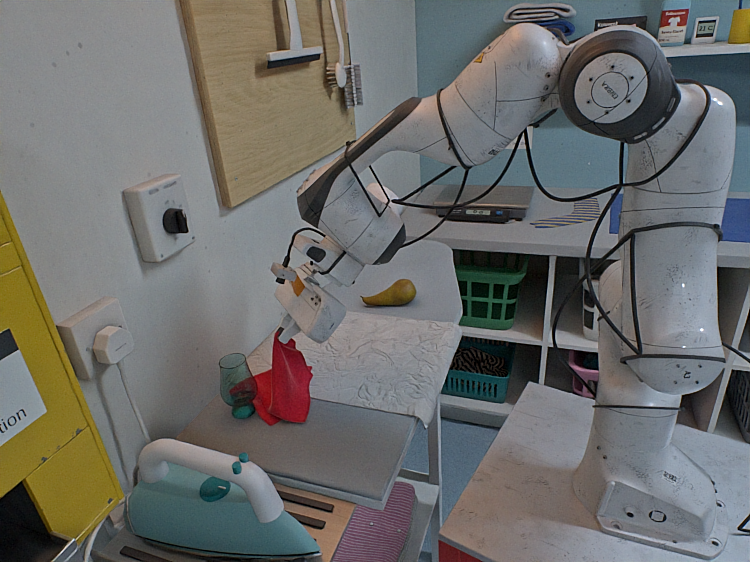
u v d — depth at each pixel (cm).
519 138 71.9
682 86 57.3
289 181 124.7
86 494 52.7
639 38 50.9
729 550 75.2
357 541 126.4
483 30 199.5
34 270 66.1
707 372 59.7
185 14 86.1
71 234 70.6
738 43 161.2
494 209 185.8
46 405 47.6
